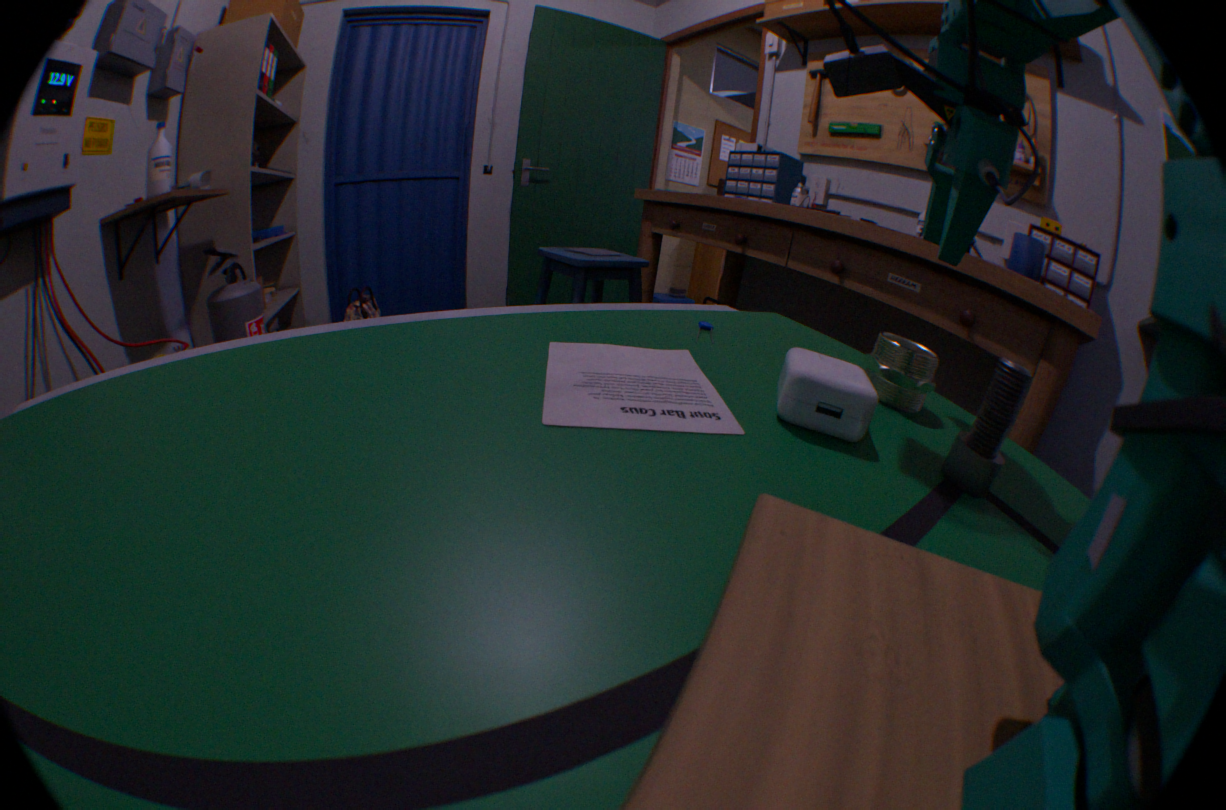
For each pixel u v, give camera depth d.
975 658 0.058
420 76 1.630
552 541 0.106
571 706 0.067
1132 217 0.293
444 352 0.212
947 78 0.106
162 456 0.099
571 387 0.188
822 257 0.832
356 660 0.066
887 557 0.090
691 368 0.228
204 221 0.882
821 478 0.145
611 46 1.703
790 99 1.281
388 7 1.218
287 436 0.127
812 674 0.062
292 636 0.065
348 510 0.103
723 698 0.058
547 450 0.143
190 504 0.086
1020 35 0.051
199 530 0.079
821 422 0.172
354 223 1.927
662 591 0.095
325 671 0.061
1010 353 0.481
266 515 0.093
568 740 0.060
